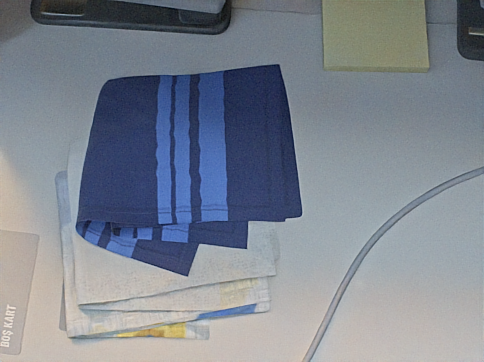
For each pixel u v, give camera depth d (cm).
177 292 66.5
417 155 70.3
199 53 73.0
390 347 65.9
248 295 66.7
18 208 69.2
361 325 66.4
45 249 68.2
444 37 73.4
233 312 66.4
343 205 69.2
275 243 68.1
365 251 67.6
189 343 66.1
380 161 70.2
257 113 70.7
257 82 71.6
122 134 69.0
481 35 71.5
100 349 65.9
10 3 74.5
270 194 68.8
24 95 72.0
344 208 69.1
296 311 66.7
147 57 72.9
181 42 73.3
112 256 66.9
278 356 65.7
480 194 69.4
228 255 67.2
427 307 66.8
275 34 73.5
